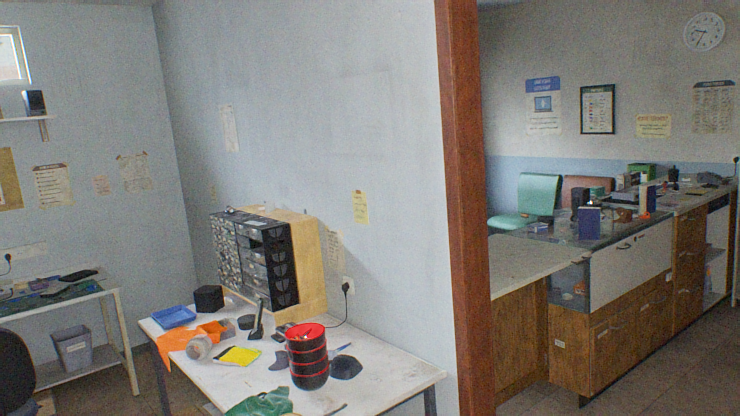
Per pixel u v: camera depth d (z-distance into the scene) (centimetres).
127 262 409.0
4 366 244.4
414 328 221.0
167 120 415.9
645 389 311.4
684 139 450.9
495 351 279.9
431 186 195.9
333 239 257.8
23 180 361.8
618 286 299.5
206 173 377.3
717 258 405.4
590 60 502.3
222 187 358.6
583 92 513.3
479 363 201.3
